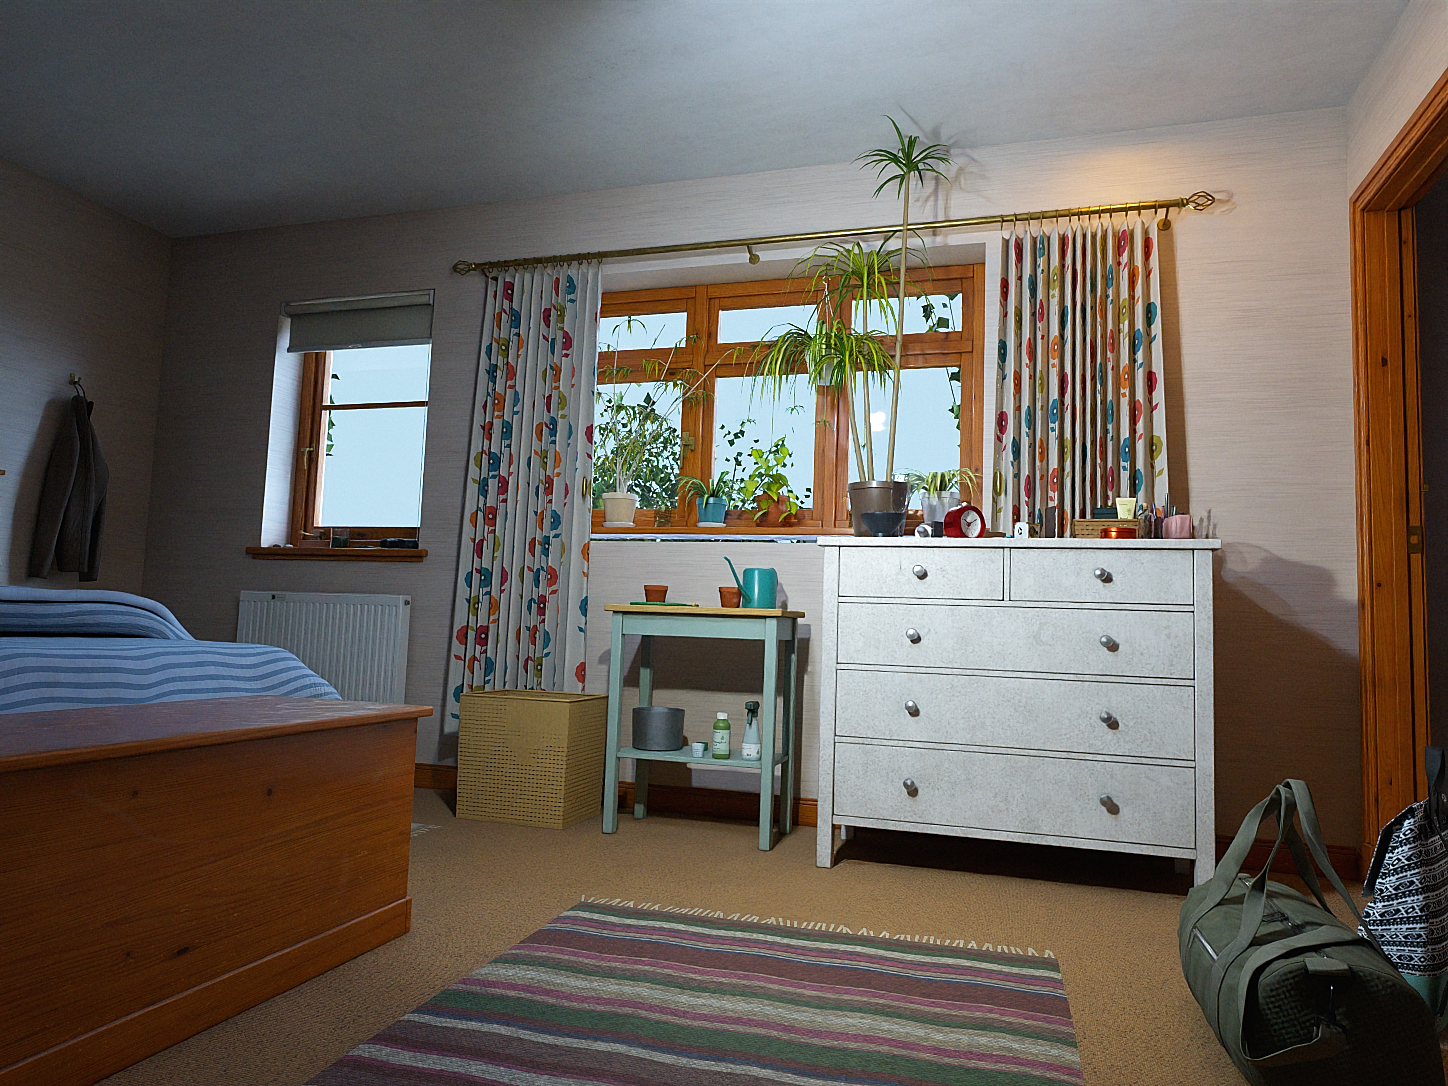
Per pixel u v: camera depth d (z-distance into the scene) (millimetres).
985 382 3294
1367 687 2760
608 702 3129
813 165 3555
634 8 2683
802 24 2728
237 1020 1588
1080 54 2821
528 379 3719
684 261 3678
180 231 4395
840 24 2722
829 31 2755
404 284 4059
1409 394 2780
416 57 2957
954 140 3339
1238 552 3010
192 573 4255
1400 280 2814
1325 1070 1322
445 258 4009
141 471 4330
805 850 2953
